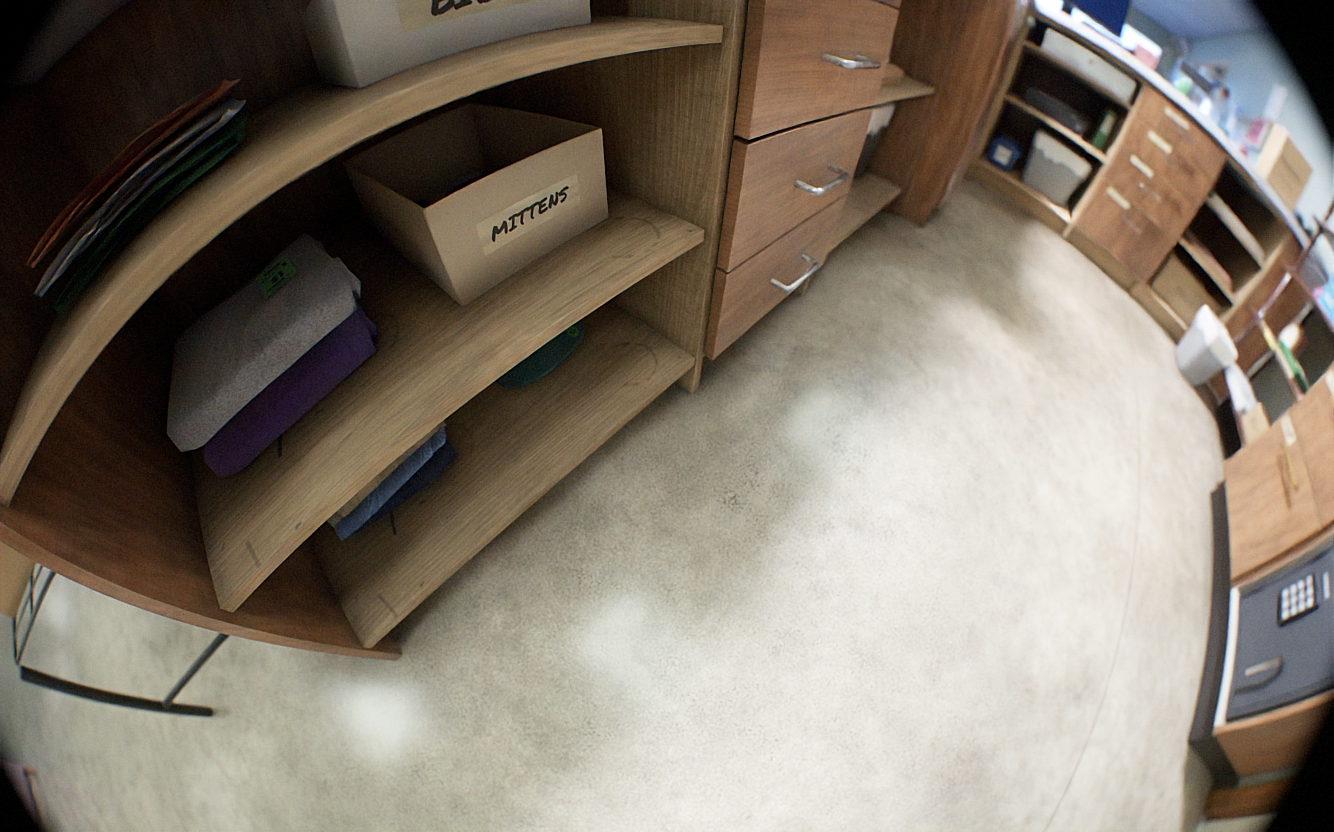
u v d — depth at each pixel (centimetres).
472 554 47.0
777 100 31.6
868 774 39.0
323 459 28.1
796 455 64.5
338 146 14.0
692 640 50.2
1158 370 80.6
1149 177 67.8
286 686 41.8
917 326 81.2
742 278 51.1
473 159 51.3
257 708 38.7
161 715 31.2
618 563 55.7
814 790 38.6
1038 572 51.6
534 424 55.7
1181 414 70.5
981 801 33.4
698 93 31.4
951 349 78.0
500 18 20.4
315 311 25.9
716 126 32.9
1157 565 47.7
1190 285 74.4
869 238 99.2
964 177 137.1
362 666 45.7
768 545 56.9
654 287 57.5
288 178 13.0
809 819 36.4
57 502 7.8
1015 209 126.7
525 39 20.9
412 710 43.3
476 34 20.4
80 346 6.9
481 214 32.0
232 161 14.2
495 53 17.9
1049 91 108.9
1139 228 83.5
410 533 47.0
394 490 45.1
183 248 10.3
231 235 37.4
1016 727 38.7
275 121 18.9
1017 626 47.4
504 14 20.4
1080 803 27.2
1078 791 28.7
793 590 53.4
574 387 58.9
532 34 22.6
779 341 77.3
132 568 13.1
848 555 55.7
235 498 25.7
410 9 15.9
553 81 41.4
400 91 14.5
